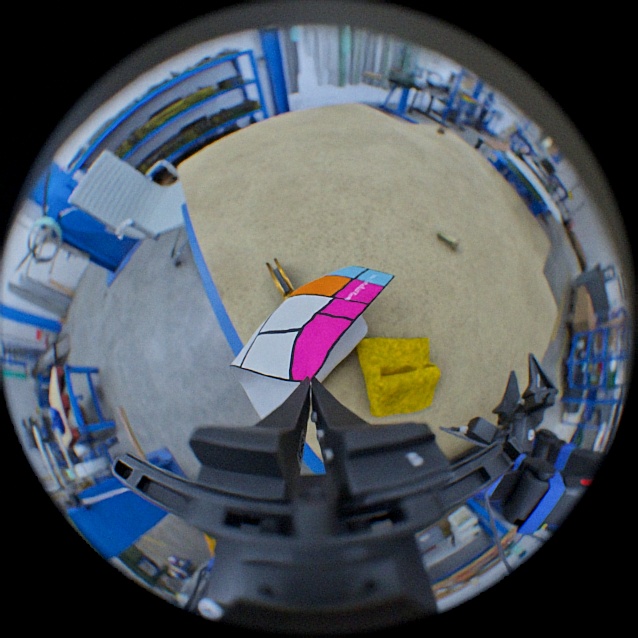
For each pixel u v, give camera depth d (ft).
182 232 4.546
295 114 1.475
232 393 3.659
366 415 0.876
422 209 1.093
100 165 0.948
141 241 4.605
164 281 4.259
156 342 3.939
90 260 3.087
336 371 0.927
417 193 1.124
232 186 1.204
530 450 0.278
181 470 3.197
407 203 1.104
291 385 0.820
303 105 5.713
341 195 1.127
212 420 3.544
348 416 0.229
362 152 1.234
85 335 4.171
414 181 1.152
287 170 1.205
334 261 1.034
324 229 1.076
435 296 0.974
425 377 0.765
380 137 1.298
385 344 0.922
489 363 0.876
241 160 1.279
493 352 0.887
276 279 0.888
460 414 0.833
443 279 0.991
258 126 1.439
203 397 3.651
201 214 1.166
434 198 1.115
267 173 1.210
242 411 3.579
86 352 4.014
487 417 0.804
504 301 0.943
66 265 3.455
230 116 3.718
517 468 0.260
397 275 1.005
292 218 1.102
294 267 1.037
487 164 2.159
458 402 0.850
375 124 1.372
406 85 3.386
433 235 1.050
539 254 1.697
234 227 1.115
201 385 3.705
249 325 0.987
